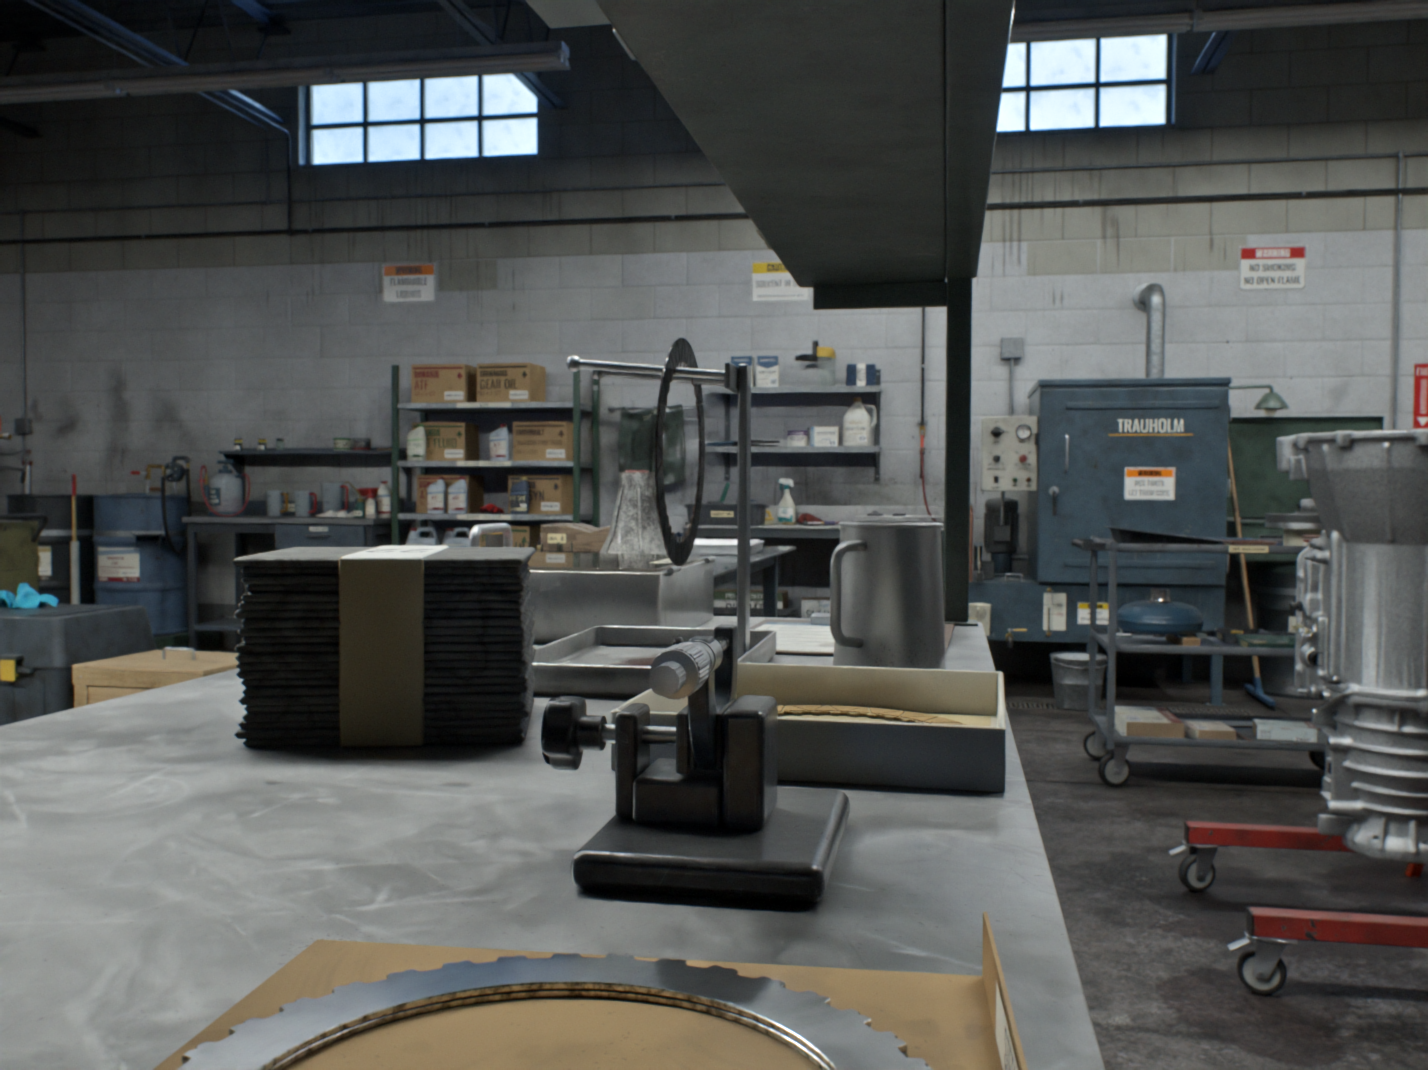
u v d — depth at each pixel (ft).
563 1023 1.195
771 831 1.698
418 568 2.491
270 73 20.897
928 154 3.089
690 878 1.567
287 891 1.598
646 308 25.527
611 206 25.598
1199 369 23.595
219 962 1.356
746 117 2.793
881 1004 1.243
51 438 28.156
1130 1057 7.756
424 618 2.505
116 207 27.559
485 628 2.518
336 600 2.486
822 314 24.876
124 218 27.644
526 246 25.960
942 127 2.866
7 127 27.207
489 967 1.297
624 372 3.659
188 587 25.479
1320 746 14.400
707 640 1.656
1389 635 9.181
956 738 2.163
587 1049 1.139
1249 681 23.628
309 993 1.264
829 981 1.301
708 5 2.155
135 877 1.653
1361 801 9.518
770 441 24.536
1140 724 14.913
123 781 2.200
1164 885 11.190
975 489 24.431
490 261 26.113
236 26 27.023
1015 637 21.398
